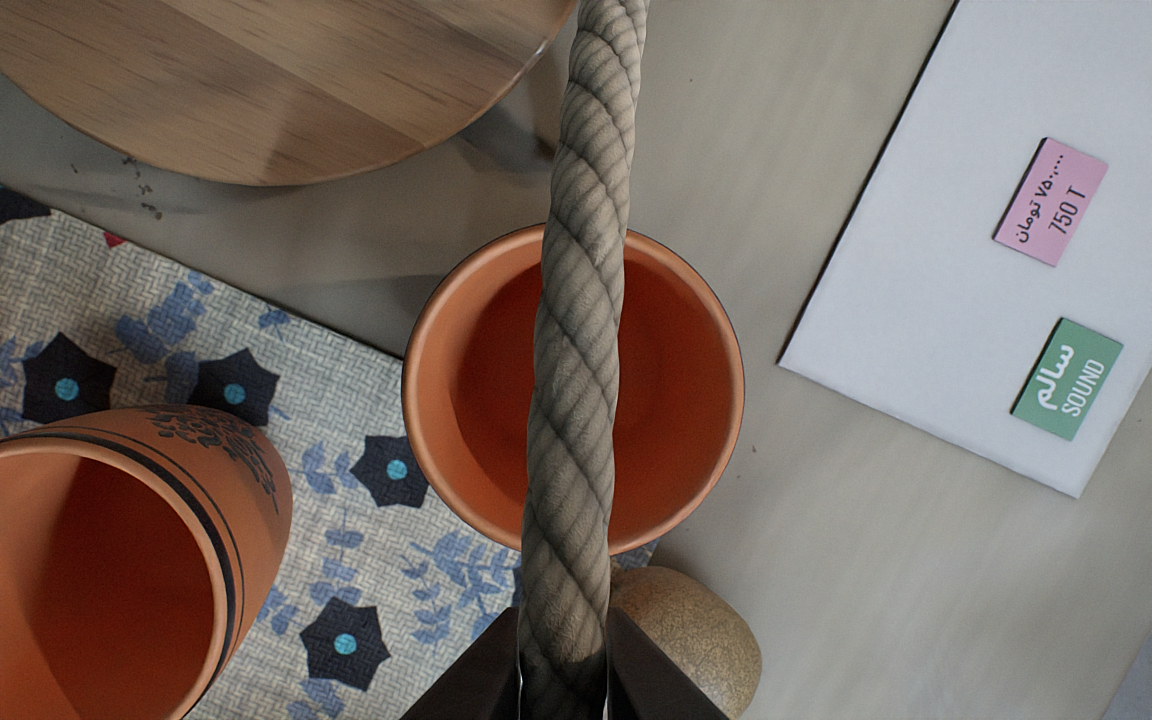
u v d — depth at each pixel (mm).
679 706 97
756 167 294
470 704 97
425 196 294
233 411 300
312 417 301
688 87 290
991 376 301
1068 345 299
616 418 295
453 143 292
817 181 294
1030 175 291
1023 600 313
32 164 293
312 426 301
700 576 311
